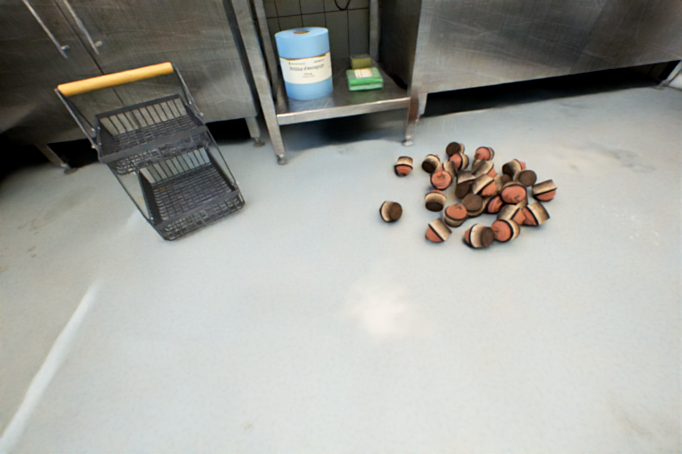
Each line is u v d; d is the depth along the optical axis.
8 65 0.797
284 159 1.054
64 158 1.076
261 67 0.800
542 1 0.926
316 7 1.288
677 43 1.128
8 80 0.822
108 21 0.766
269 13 1.272
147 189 0.875
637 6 0.993
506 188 0.712
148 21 0.782
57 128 0.941
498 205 0.746
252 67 0.796
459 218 0.731
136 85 0.891
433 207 0.790
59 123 0.931
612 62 1.137
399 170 0.928
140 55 0.835
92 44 0.764
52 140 0.966
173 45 0.832
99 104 0.911
